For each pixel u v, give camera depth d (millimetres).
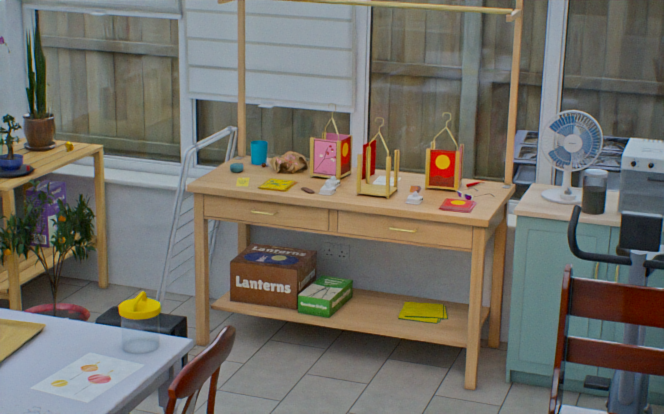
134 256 6306
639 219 3754
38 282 6400
